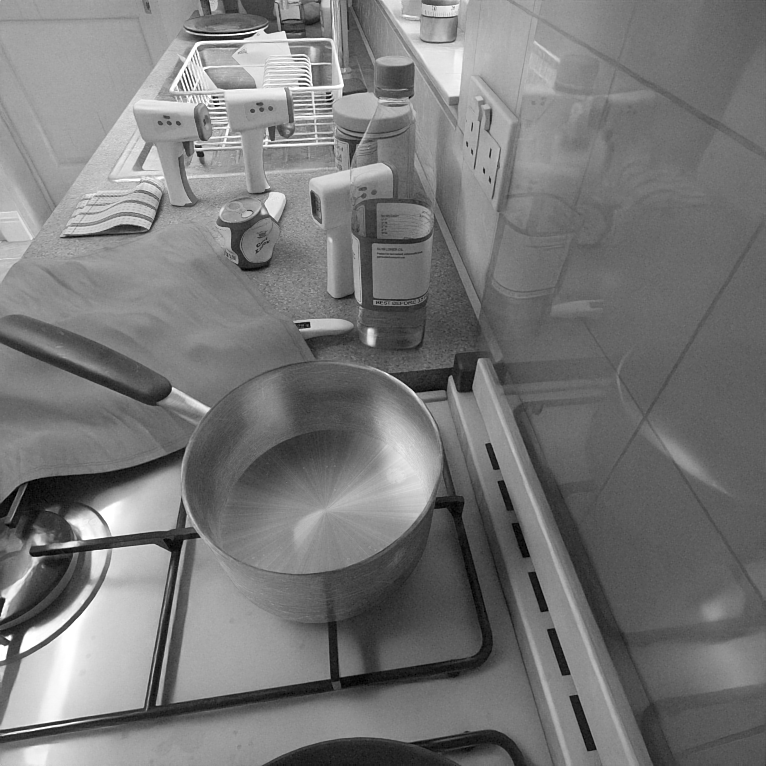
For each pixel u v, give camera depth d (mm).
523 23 413
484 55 513
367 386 410
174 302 583
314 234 732
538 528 360
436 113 741
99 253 689
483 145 509
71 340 382
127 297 612
